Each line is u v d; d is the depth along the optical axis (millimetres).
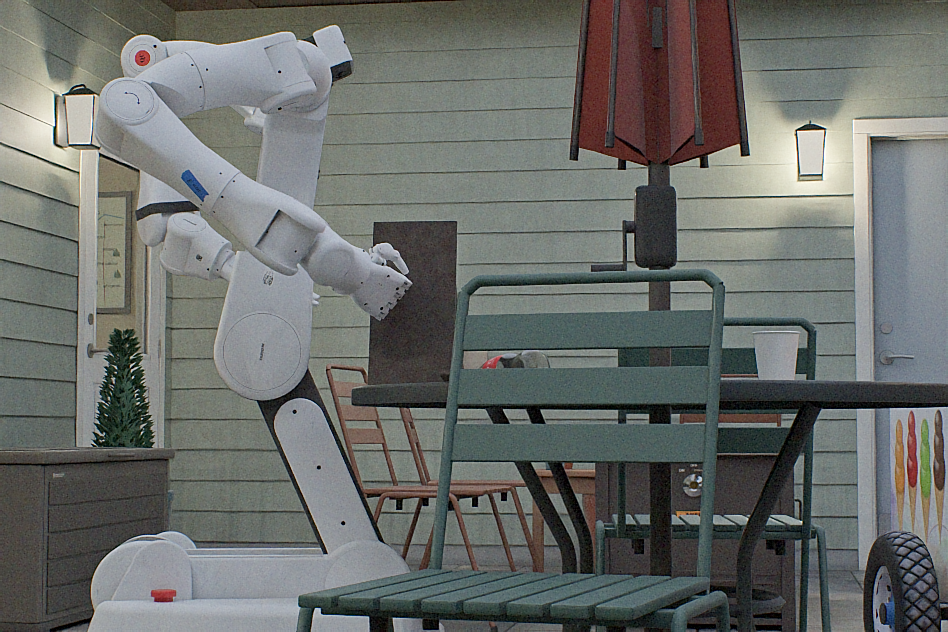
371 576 2826
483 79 8599
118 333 7084
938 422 4281
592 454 2417
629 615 1906
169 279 8748
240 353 2827
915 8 8278
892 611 4238
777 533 3610
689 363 3529
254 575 2805
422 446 8524
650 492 2980
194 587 2794
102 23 7889
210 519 8681
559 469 3205
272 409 2872
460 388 2518
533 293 8483
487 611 1960
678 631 1968
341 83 8711
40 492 5465
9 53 6901
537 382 2482
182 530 8698
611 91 2916
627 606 1911
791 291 8288
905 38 8277
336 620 2658
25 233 7043
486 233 8548
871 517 8146
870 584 4375
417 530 8504
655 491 2970
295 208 2548
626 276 2490
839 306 8243
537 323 2515
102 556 5958
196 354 8744
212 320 8743
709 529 2325
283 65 2685
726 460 5724
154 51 3187
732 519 3822
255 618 2666
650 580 2245
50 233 7275
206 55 2642
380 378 2834
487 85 8594
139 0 8351
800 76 8345
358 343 8613
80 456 5733
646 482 5762
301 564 2815
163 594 2718
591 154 8484
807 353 3510
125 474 6192
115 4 8047
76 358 7552
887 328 8268
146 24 8452
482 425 2486
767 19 8388
